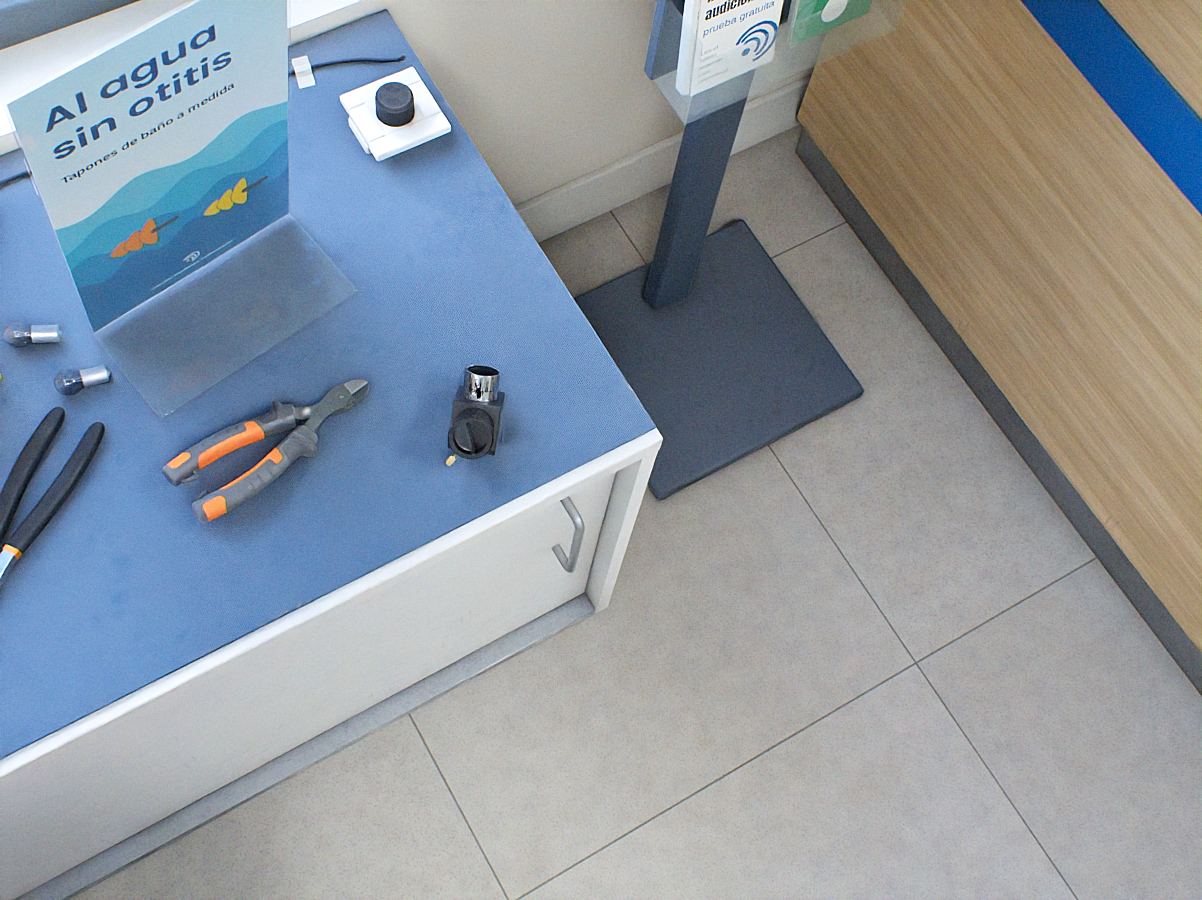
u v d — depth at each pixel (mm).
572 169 1977
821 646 1875
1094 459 1819
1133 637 1918
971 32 1658
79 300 1218
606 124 1922
